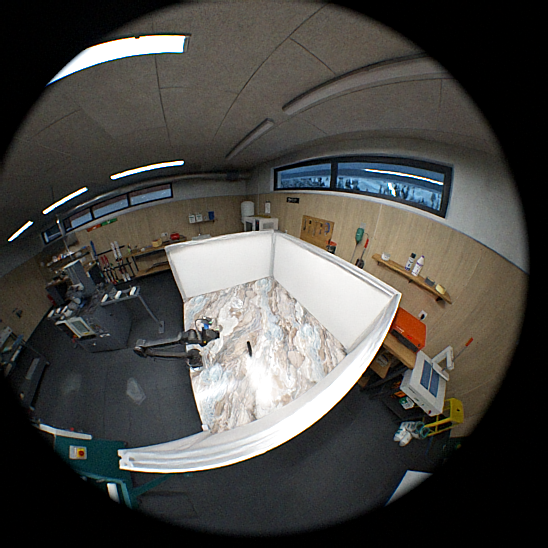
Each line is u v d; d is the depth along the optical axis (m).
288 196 2.181
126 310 1.572
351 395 0.795
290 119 0.762
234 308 1.351
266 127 0.892
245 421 0.431
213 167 2.633
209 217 3.382
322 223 1.675
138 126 0.460
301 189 1.951
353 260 1.410
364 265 1.275
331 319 0.997
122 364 0.949
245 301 1.451
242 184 3.489
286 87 0.344
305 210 1.940
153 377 0.981
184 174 2.287
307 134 1.010
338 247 1.583
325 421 0.614
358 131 0.625
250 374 0.741
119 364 0.925
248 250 1.554
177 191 2.726
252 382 0.685
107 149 0.489
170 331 1.699
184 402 0.820
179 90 0.272
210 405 0.508
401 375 0.615
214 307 1.352
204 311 1.291
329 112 0.517
